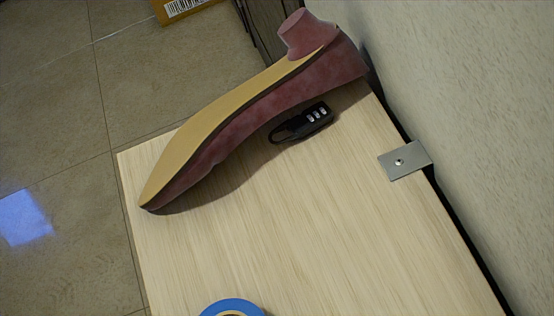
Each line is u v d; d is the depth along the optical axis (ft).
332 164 1.891
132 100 7.050
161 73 7.216
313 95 1.918
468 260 1.604
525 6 0.894
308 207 1.818
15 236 6.221
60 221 6.207
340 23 2.277
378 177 1.827
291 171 1.909
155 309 1.720
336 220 1.771
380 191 1.796
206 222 1.863
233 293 1.701
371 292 1.614
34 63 7.977
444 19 1.260
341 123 1.979
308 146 1.952
